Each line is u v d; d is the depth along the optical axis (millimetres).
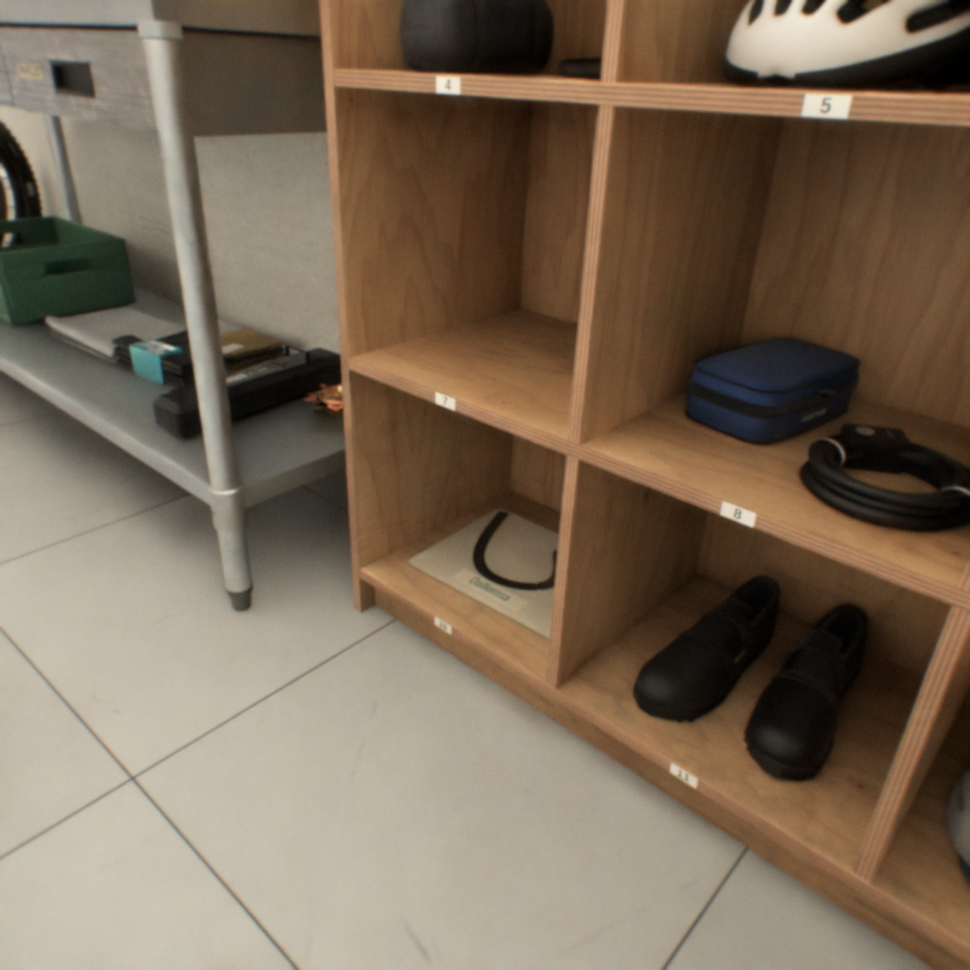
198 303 1045
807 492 780
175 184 976
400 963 798
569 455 876
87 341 1703
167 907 843
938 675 678
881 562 677
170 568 1392
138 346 1582
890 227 924
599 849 920
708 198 891
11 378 2164
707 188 882
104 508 1568
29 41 1176
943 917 769
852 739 967
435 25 885
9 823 929
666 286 887
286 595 1332
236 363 1660
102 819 936
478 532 1352
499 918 842
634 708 1000
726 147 883
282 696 1122
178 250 1017
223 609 1294
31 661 1173
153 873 877
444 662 1196
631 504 1009
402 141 1036
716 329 1023
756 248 1031
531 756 1039
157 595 1322
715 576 1250
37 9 1066
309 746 1042
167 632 1239
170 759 1017
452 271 1187
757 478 803
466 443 1353
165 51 911
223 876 876
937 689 682
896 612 1071
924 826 859
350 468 1176
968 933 756
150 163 2047
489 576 1234
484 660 1158
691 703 965
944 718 813
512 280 1299
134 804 956
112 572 1377
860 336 985
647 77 729
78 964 790
